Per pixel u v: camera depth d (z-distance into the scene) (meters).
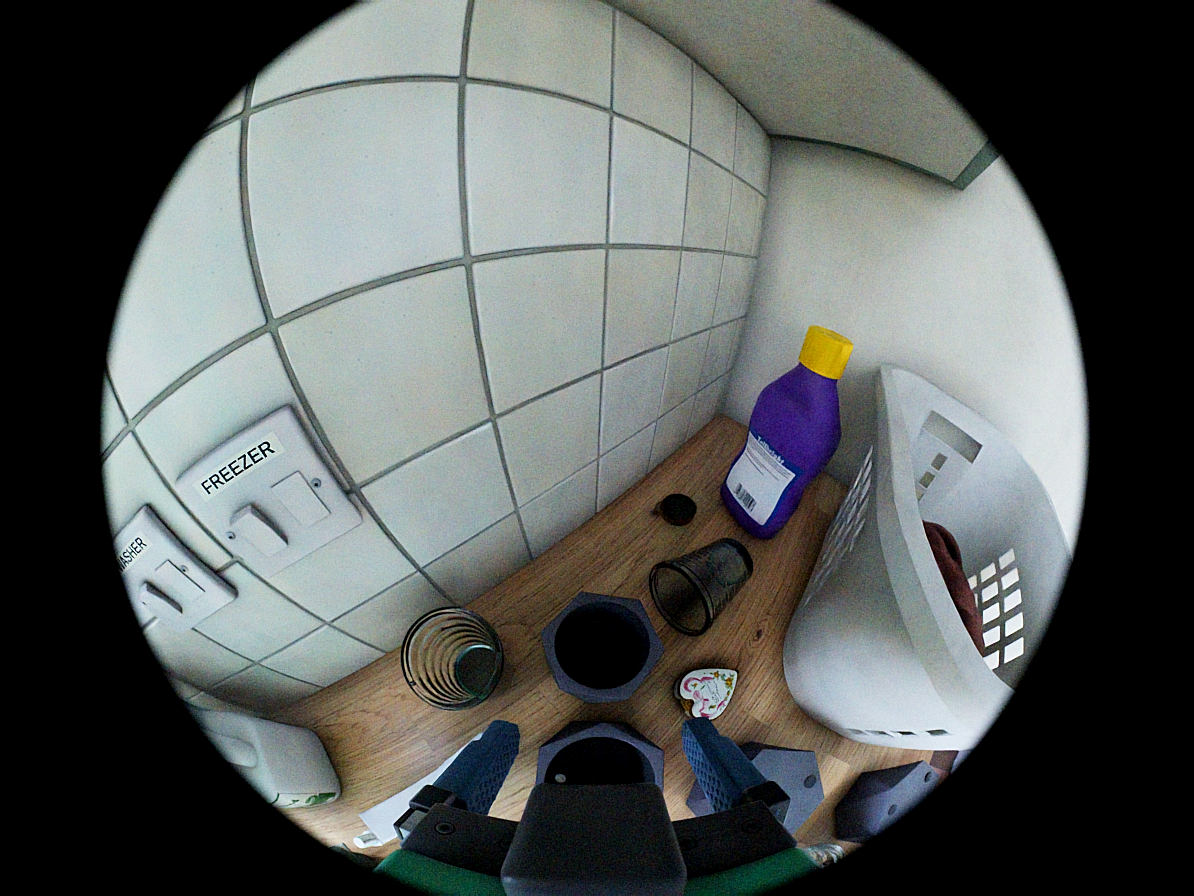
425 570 0.206
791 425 0.258
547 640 0.194
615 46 0.084
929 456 0.249
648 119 0.138
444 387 0.156
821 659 0.144
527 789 0.127
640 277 0.224
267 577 0.093
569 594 0.293
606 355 0.244
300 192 0.054
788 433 0.263
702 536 0.352
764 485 0.311
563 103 0.101
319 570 0.131
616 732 0.138
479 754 0.056
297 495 0.101
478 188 0.109
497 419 0.197
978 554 0.153
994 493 0.153
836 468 0.422
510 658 0.232
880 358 0.301
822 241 0.293
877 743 0.084
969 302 0.155
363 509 0.146
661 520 0.374
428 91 0.060
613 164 0.148
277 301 0.070
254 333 0.068
